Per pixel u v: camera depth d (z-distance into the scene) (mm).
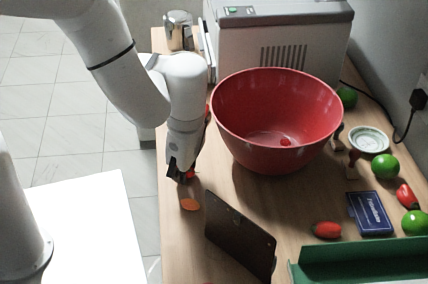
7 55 2796
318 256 845
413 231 877
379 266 856
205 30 1442
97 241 887
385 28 1172
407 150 1097
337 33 1152
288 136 1117
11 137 2246
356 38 1350
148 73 748
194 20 1776
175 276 838
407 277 840
